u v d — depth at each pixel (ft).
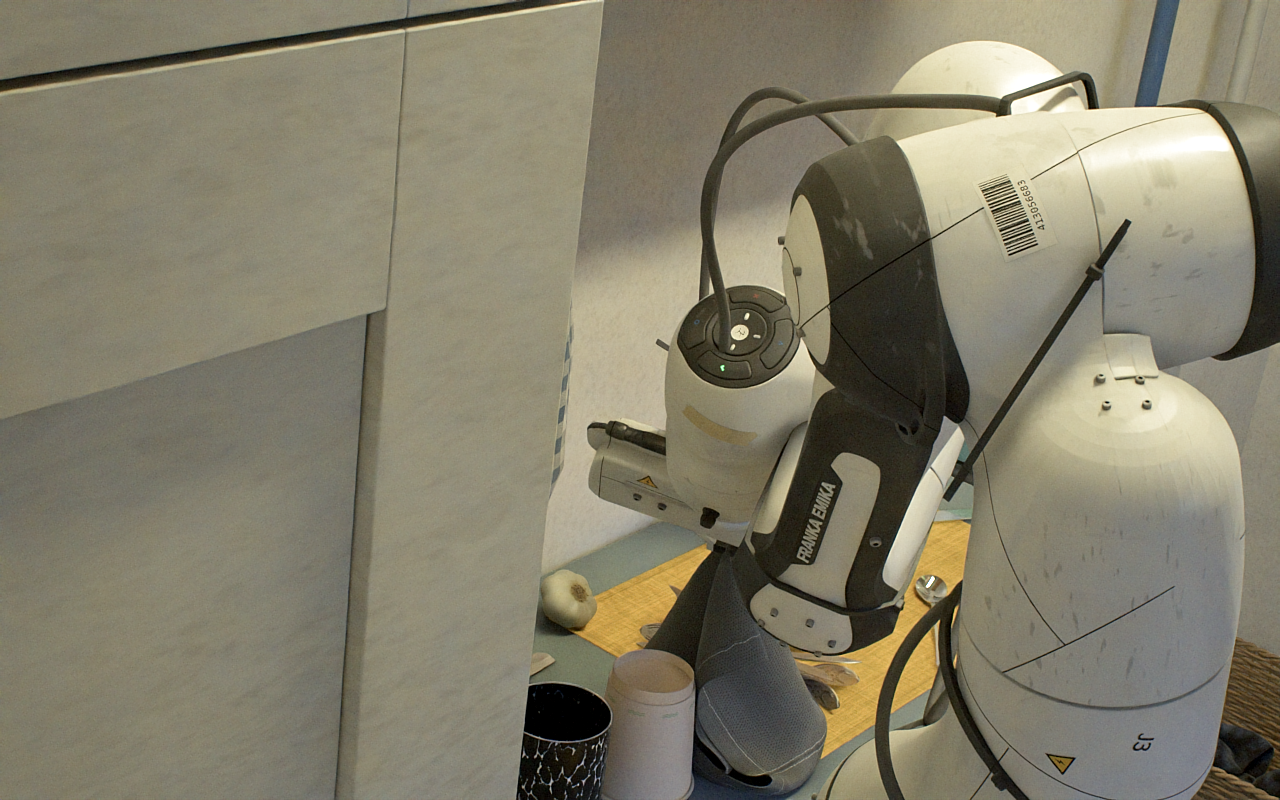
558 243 2.228
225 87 1.788
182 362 1.865
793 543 3.577
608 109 5.141
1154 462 2.437
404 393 2.120
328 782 2.297
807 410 3.822
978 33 6.438
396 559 2.208
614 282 5.423
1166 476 2.433
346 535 2.168
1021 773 2.706
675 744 4.637
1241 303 2.583
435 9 1.953
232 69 1.787
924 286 2.498
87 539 1.887
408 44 1.943
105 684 1.972
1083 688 2.567
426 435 2.172
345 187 1.946
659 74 5.251
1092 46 7.079
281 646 2.151
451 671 2.360
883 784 2.899
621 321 5.511
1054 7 6.764
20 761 1.922
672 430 4.096
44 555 1.854
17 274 1.689
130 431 1.880
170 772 2.088
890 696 2.922
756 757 4.819
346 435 2.111
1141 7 7.265
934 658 5.438
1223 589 2.534
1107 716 2.587
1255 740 9.586
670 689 4.642
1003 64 2.875
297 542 2.112
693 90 5.388
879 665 5.373
